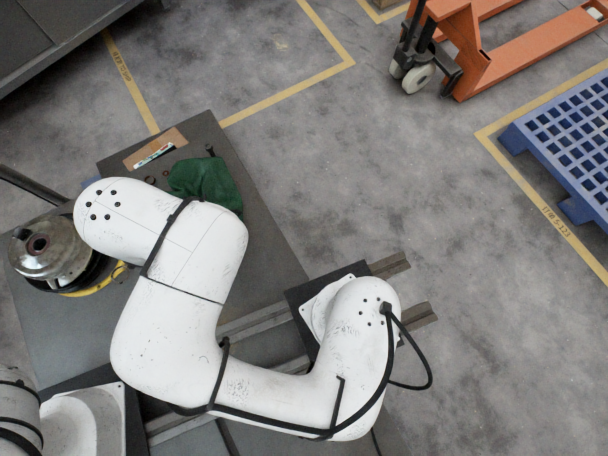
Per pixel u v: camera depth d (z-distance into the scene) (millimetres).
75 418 477
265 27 1855
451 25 1455
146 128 1651
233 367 277
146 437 541
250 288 658
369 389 304
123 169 1438
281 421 260
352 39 1819
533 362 1285
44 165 1590
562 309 1347
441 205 1499
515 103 1671
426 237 1452
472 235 1452
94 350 624
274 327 634
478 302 1360
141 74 1760
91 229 271
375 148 1598
